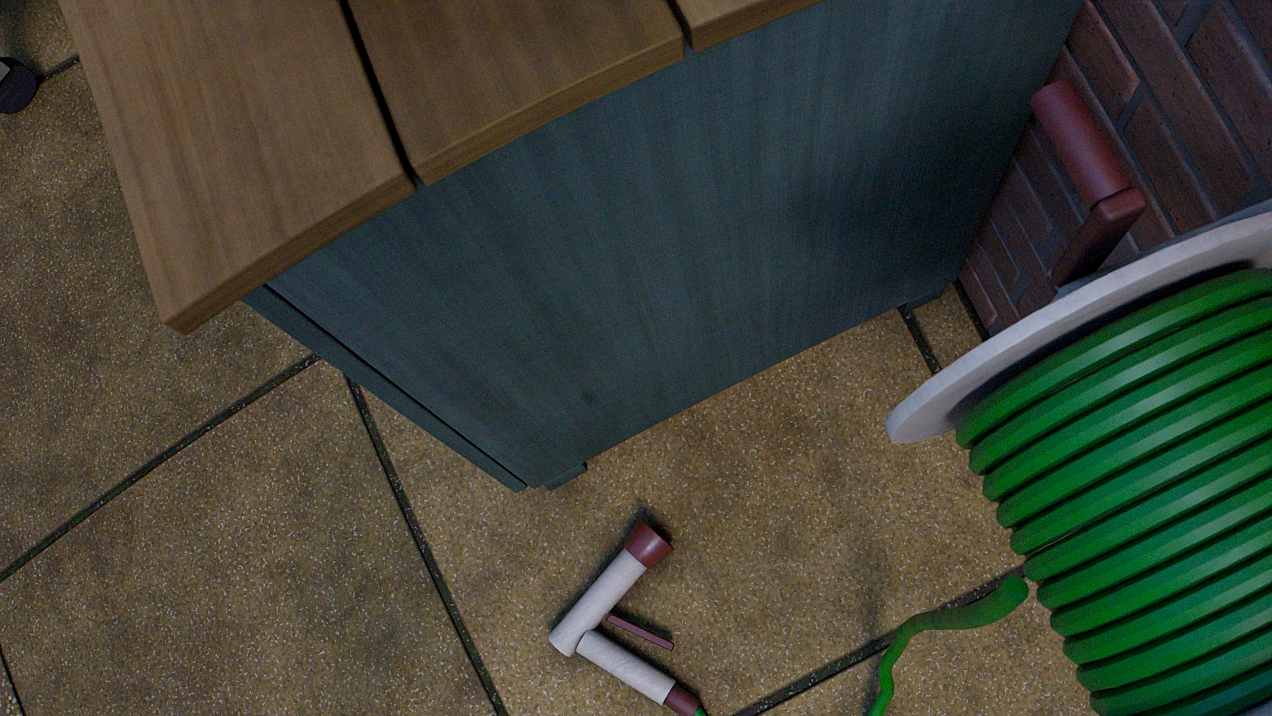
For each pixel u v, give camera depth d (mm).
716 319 1092
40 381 1277
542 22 519
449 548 1372
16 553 1277
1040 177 1051
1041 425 594
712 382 1304
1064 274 635
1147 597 596
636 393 1190
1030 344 574
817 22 627
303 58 500
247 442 1330
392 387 822
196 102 492
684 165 732
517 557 1384
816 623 1435
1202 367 572
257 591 1335
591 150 644
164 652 1316
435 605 1370
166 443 1311
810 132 781
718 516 1417
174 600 1318
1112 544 597
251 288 522
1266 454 578
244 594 1333
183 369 1313
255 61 496
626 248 817
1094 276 630
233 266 499
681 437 1410
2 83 1203
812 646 1435
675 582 1411
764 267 1017
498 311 799
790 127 756
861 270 1173
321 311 637
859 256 1124
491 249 697
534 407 1054
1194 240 541
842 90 737
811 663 1435
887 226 1074
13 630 1278
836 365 1435
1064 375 580
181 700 1321
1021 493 621
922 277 1315
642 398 1219
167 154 490
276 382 1339
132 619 1308
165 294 493
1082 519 600
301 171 503
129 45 484
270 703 1340
